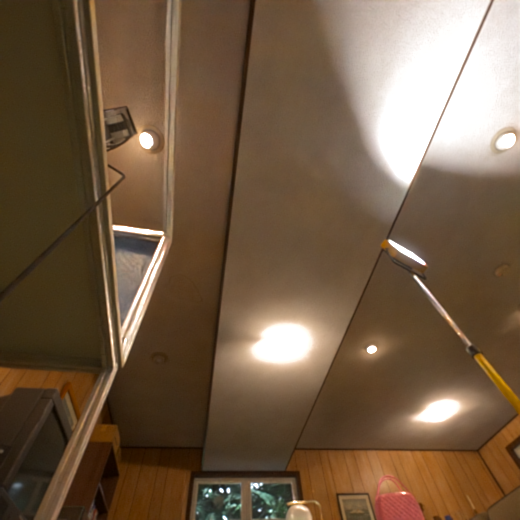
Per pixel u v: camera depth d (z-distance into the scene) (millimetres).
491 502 4553
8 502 1074
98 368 865
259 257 2307
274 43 1572
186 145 2115
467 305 3207
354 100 1749
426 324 3328
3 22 460
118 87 1895
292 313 2660
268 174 1954
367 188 2057
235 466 4223
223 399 3308
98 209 611
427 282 2986
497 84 2040
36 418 1229
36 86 508
